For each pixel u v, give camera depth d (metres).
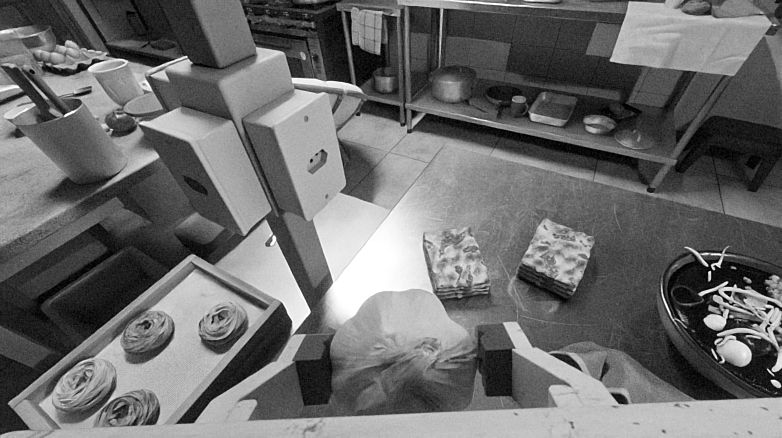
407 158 2.242
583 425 0.061
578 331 0.443
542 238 0.511
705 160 2.089
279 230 0.441
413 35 2.636
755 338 0.347
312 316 0.476
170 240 1.496
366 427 0.065
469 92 2.263
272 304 0.689
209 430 0.068
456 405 0.097
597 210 0.605
